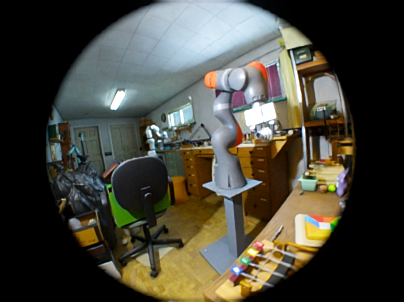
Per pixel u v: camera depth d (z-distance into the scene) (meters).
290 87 1.453
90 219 1.081
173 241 1.231
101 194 0.997
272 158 1.354
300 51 1.047
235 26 1.339
